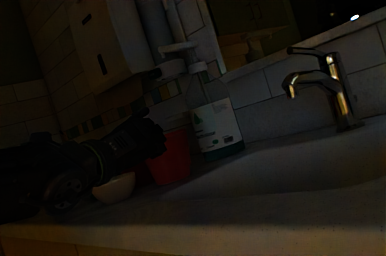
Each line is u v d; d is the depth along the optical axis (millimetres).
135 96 1362
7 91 1903
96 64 1392
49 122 2001
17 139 1890
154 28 1149
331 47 865
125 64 1265
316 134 854
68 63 1792
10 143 1868
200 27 1137
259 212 421
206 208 515
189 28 1171
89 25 1356
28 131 1929
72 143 522
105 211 751
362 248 301
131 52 1277
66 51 1776
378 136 691
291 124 992
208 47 1134
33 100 1972
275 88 1000
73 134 1941
